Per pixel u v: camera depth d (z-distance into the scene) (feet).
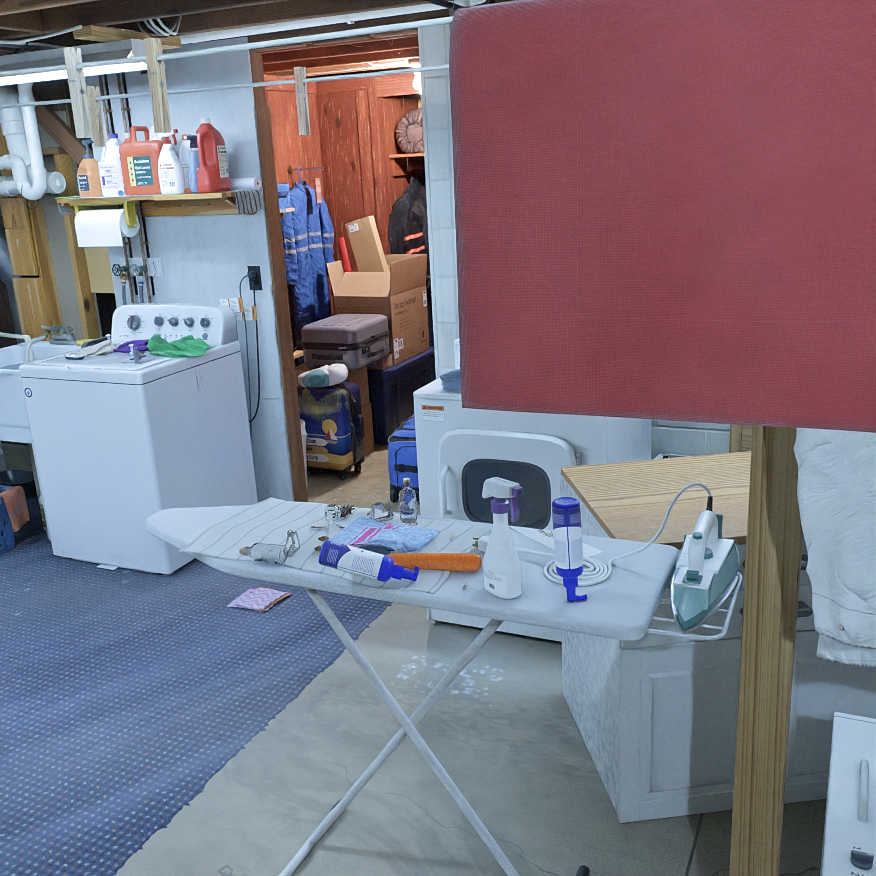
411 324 19.223
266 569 6.263
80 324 16.536
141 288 14.944
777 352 2.284
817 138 2.114
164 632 11.664
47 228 16.209
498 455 10.263
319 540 6.677
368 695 10.075
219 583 12.959
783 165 2.156
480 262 2.528
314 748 9.212
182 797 8.576
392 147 19.981
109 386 12.600
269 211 13.970
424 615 11.770
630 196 2.317
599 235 2.381
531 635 10.942
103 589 12.965
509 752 8.990
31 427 13.466
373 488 16.424
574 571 5.459
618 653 7.592
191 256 14.698
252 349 14.727
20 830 8.255
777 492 5.247
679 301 2.342
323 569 6.192
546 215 2.421
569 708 9.647
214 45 13.451
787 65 2.094
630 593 5.642
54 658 11.176
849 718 6.279
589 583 5.767
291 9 11.417
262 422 15.063
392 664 10.668
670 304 2.353
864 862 4.988
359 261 19.245
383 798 8.438
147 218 14.841
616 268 2.386
